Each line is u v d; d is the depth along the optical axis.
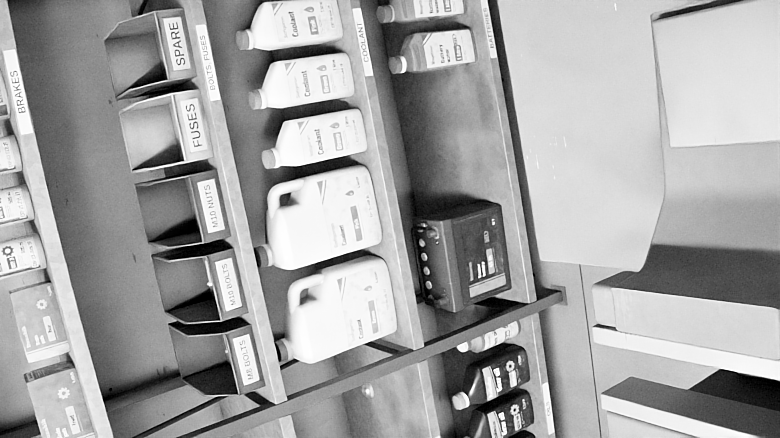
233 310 1.436
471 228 1.764
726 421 0.320
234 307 1.436
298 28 1.502
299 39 1.507
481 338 1.791
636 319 0.348
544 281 1.928
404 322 1.641
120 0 1.694
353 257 1.777
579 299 1.829
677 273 0.349
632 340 0.353
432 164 2.027
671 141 0.369
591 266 1.766
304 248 1.522
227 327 1.466
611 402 0.376
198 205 1.391
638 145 0.504
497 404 1.848
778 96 0.312
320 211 1.541
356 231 1.588
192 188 1.377
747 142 0.332
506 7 0.583
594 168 0.546
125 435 1.734
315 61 1.523
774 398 0.353
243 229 1.405
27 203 1.228
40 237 1.256
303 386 1.992
